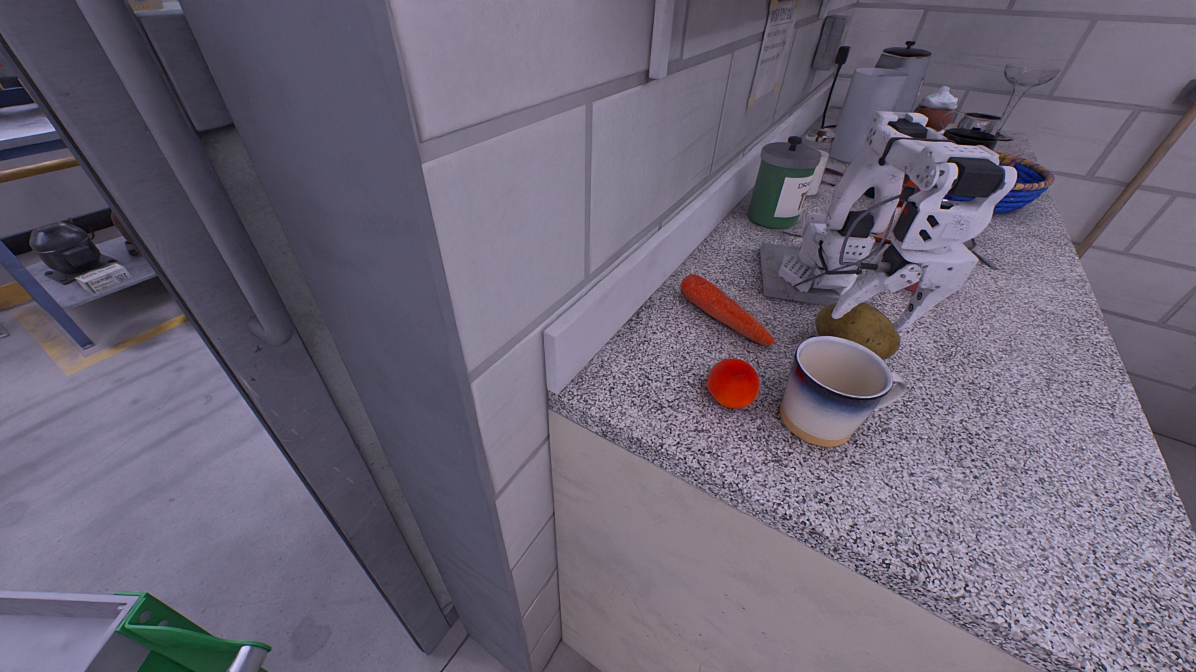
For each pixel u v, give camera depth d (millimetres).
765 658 582
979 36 1343
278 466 1459
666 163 604
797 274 672
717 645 639
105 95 316
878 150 473
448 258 327
